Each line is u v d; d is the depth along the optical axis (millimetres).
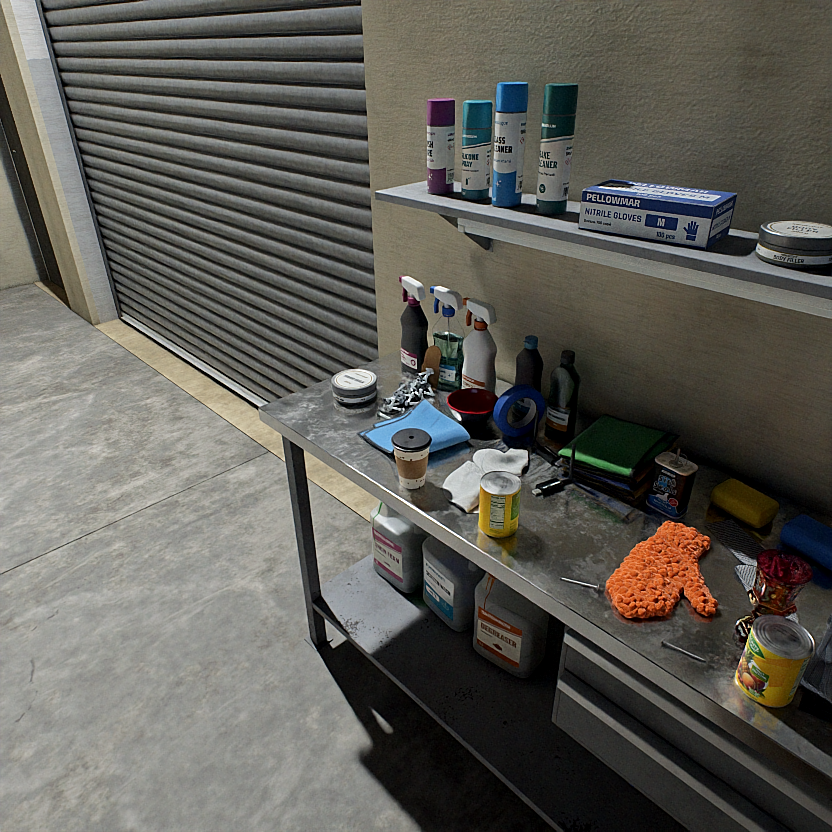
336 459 1470
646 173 1289
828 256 983
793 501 1302
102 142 3739
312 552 1923
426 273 1859
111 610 2254
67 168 4080
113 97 3405
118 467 3013
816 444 1238
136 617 2224
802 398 1226
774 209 1145
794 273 980
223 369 3638
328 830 1614
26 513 2730
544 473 1402
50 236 4510
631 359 1468
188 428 3304
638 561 1134
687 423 1423
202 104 2785
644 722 1105
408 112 1689
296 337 2917
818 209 1096
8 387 3740
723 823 1054
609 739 1190
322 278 2597
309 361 2931
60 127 3975
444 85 1573
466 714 1661
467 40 1480
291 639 2130
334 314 2635
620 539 1215
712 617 1049
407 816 1639
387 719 1873
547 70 1364
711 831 1082
